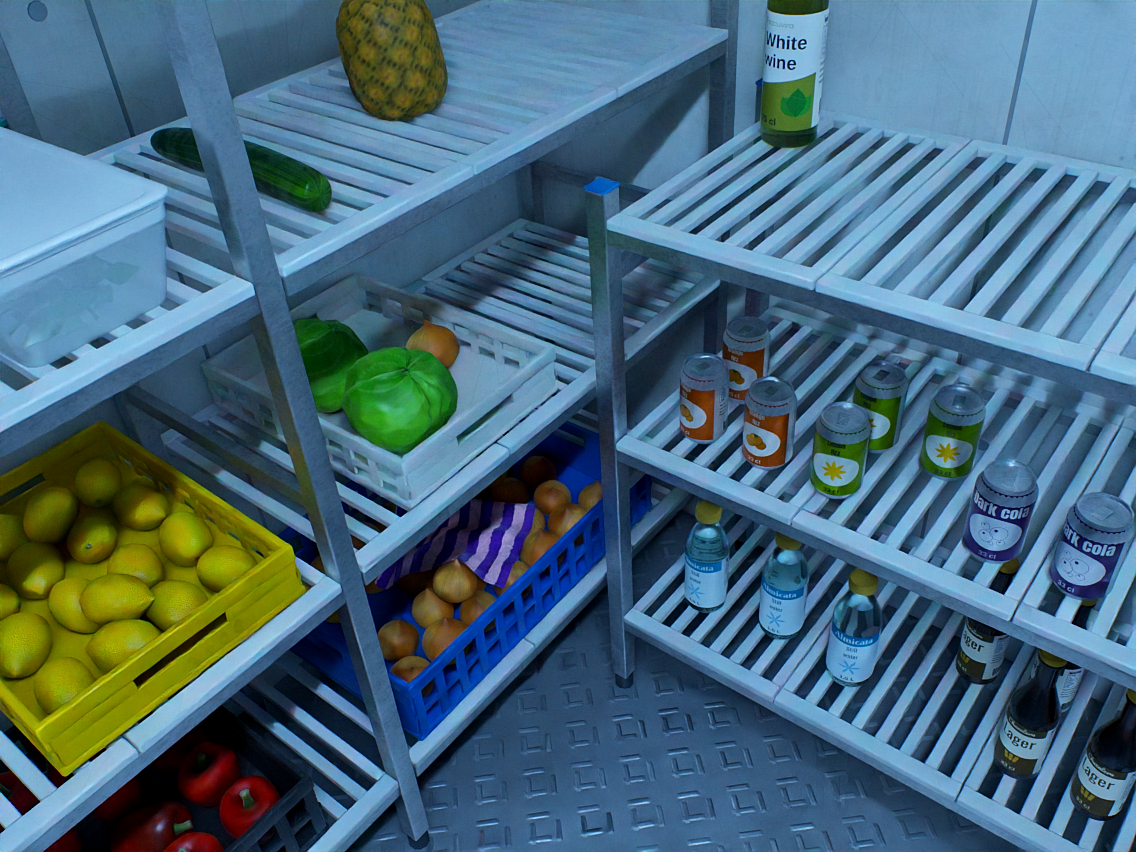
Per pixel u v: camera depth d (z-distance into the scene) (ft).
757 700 4.953
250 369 4.851
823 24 4.038
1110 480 4.776
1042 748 4.269
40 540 3.794
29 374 2.728
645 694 5.696
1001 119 4.233
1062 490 4.967
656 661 5.874
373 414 4.122
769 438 4.241
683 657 5.170
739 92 4.955
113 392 2.791
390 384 4.125
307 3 4.559
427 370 4.236
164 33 2.644
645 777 5.281
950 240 3.611
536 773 5.343
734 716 5.540
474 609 5.129
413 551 5.440
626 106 4.231
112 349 2.780
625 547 5.072
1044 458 4.938
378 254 5.439
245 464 3.892
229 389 4.574
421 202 3.468
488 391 4.649
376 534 4.037
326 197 3.363
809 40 4.042
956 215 4.577
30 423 2.631
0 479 4.042
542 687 5.782
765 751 5.355
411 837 4.978
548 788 5.268
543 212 6.187
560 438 6.125
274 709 5.788
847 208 3.862
